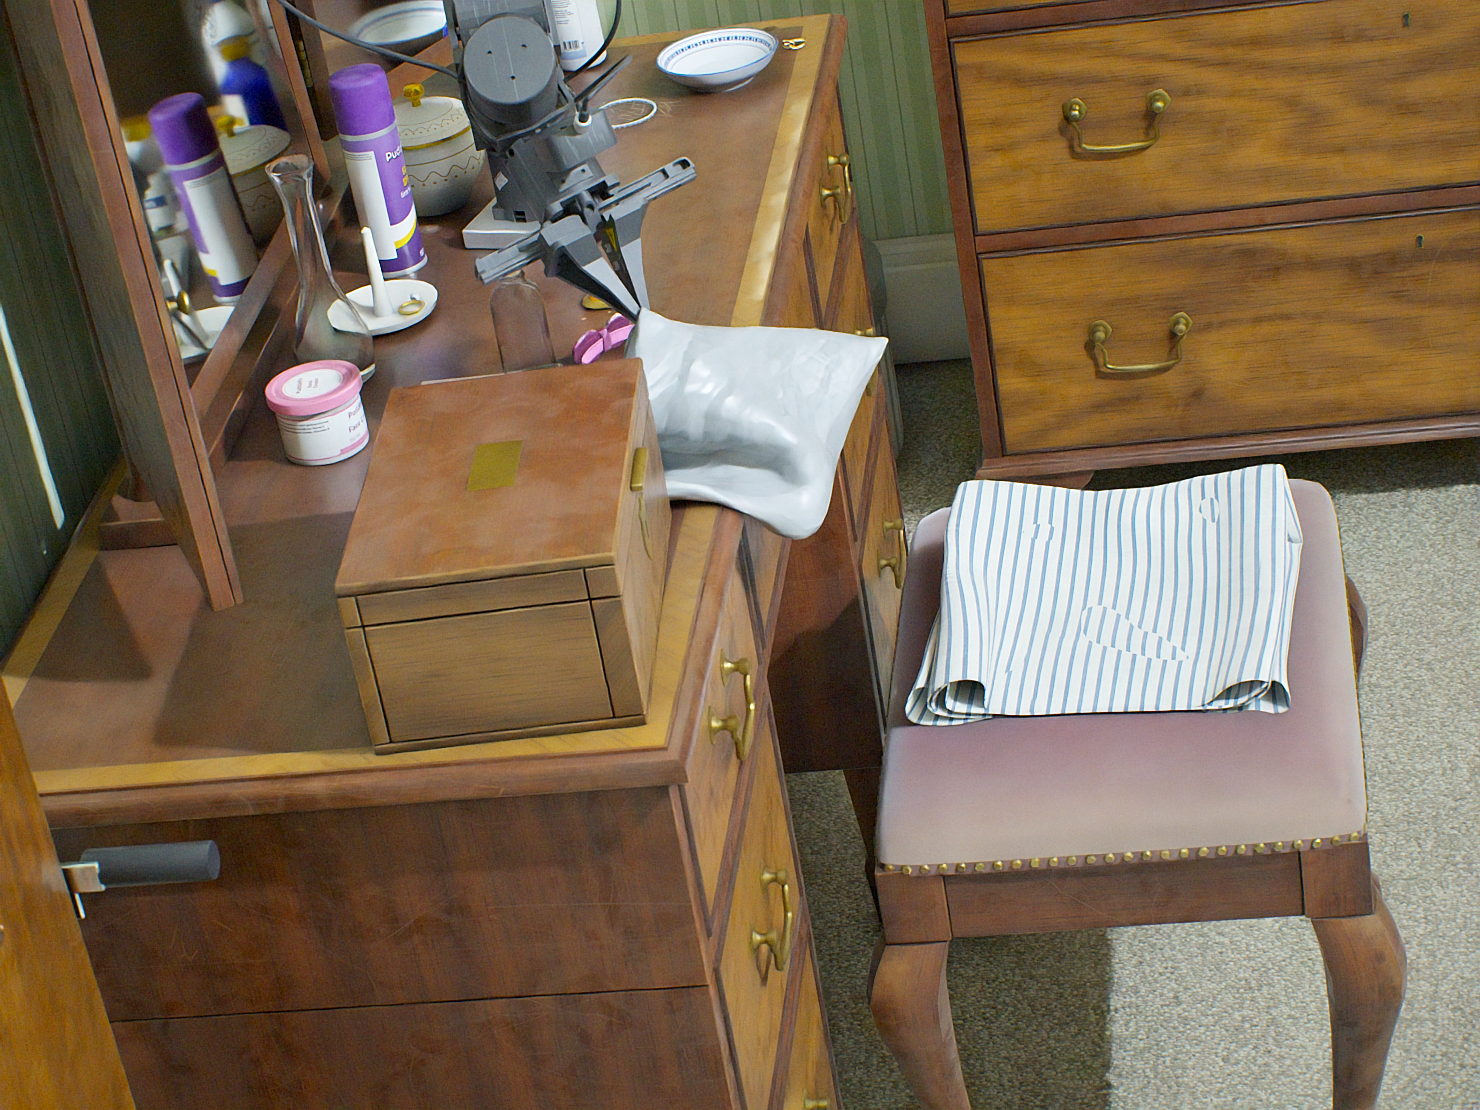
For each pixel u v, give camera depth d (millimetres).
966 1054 2854
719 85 2830
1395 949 2368
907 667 2572
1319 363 3423
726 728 2099
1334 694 2443
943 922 2413
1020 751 2428
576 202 2239
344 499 2286
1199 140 3315
